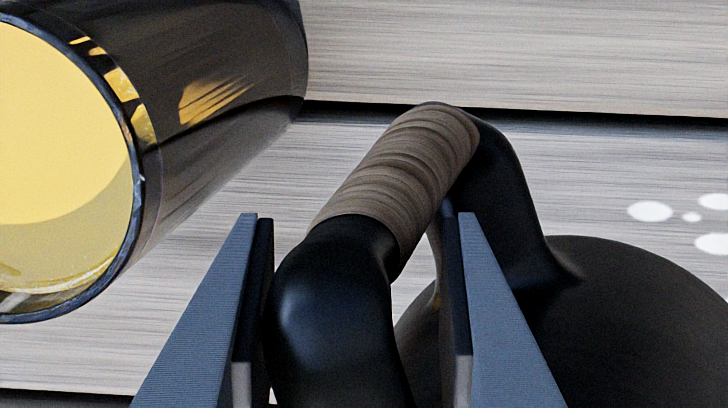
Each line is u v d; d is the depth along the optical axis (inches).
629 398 7.02
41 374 16.01
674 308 8.27
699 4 14.09
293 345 5.36
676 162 14.61
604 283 8.22
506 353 5.22
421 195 6.47
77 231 10.96
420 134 7.04
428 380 7.09
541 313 7.70
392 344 5.51
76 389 16.05
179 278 15.50
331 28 14.49
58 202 10.90
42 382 16.04
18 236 11.02
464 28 14.37
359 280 5.54
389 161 6.58
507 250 7.99
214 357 4.97
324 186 15.02
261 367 5.68
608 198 14.80
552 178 14.78
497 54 14.42
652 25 14.20
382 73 14.59
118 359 15.87
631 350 7.51
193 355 4.97
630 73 14.37
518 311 5.56
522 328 5.43
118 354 15.85
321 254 5.58
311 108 15.11
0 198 10.93
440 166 6.87
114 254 10.98
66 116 10.68
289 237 15.24
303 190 15.06
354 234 5.77
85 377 15.97
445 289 6.16
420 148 6.84
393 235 6.02
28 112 10.70
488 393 4.93
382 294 5.54
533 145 14.69
